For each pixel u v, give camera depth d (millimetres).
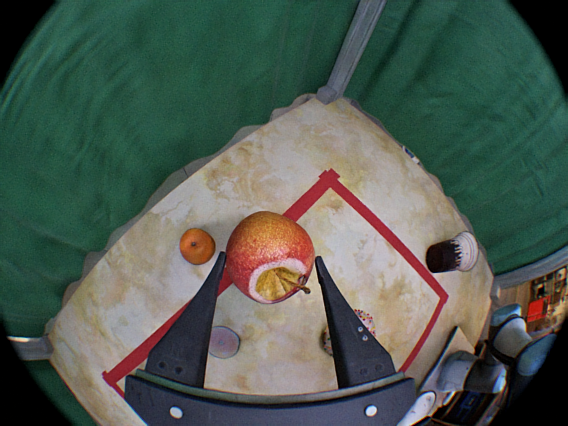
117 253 263
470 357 197
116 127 170
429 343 278
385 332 285
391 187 407
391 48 313
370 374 65
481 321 306
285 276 156
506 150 215
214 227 315
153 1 79
